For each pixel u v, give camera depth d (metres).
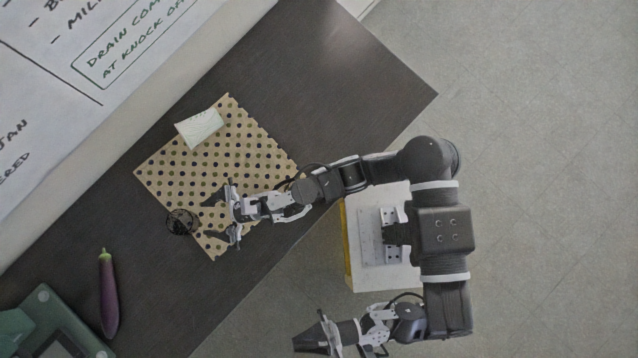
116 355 1.392
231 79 1.476
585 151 2.358
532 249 2.309
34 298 1.388
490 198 2.335
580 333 2.267
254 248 1.422
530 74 2.399
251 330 2.274
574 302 2.282
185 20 1.149
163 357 1.391
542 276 2.296
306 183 1.259
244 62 1.482
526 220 2.324
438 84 2.395
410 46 2.416
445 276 1.095
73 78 0.985
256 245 1.423
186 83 1.437
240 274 1.414
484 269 2.300
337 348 1.216
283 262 2.307
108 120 1.248
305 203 1.250
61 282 1.414
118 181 1.445
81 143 1.199
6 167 1.031
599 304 2.281
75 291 1.411
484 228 2.320
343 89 1.472
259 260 1.418
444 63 2.407
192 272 1.416
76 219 1.433
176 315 1.403
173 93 1.420
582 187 2.339
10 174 1.061
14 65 0.832
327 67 1.479
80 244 1.426
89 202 1.438
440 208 1.099
